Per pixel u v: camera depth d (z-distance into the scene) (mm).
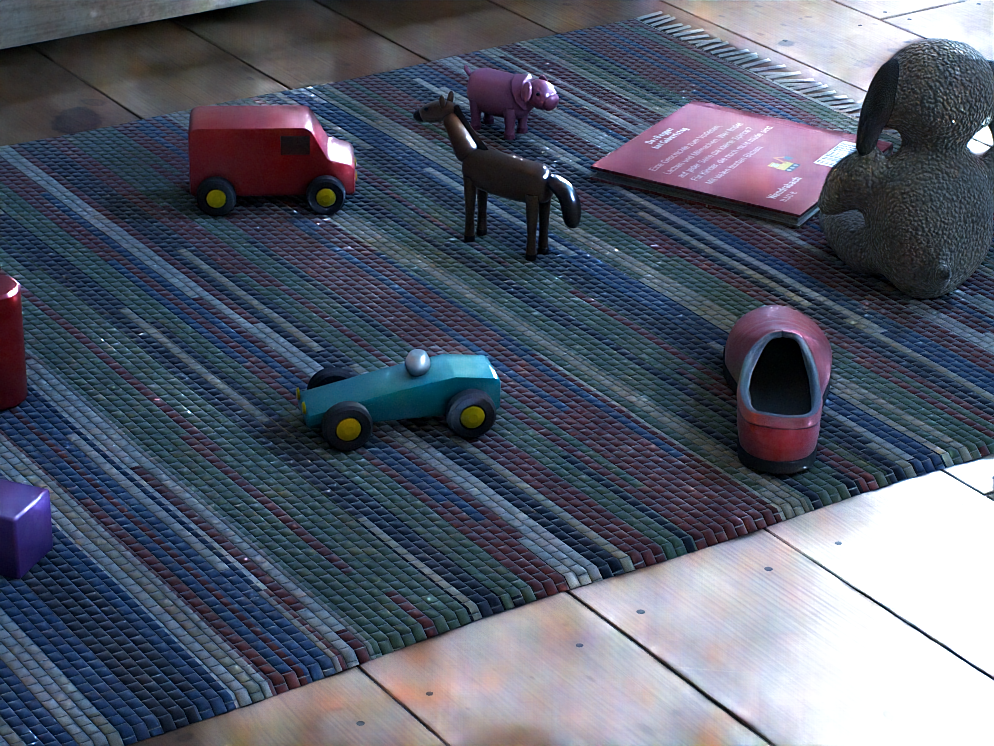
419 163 2048
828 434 1646
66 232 1912
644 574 1496
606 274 1862
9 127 2119
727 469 1600
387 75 2232
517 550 1506
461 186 2007
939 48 1764
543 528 1530
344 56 2292
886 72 1772
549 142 2096
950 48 1764
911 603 1473
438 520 1535
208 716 1355
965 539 1541
